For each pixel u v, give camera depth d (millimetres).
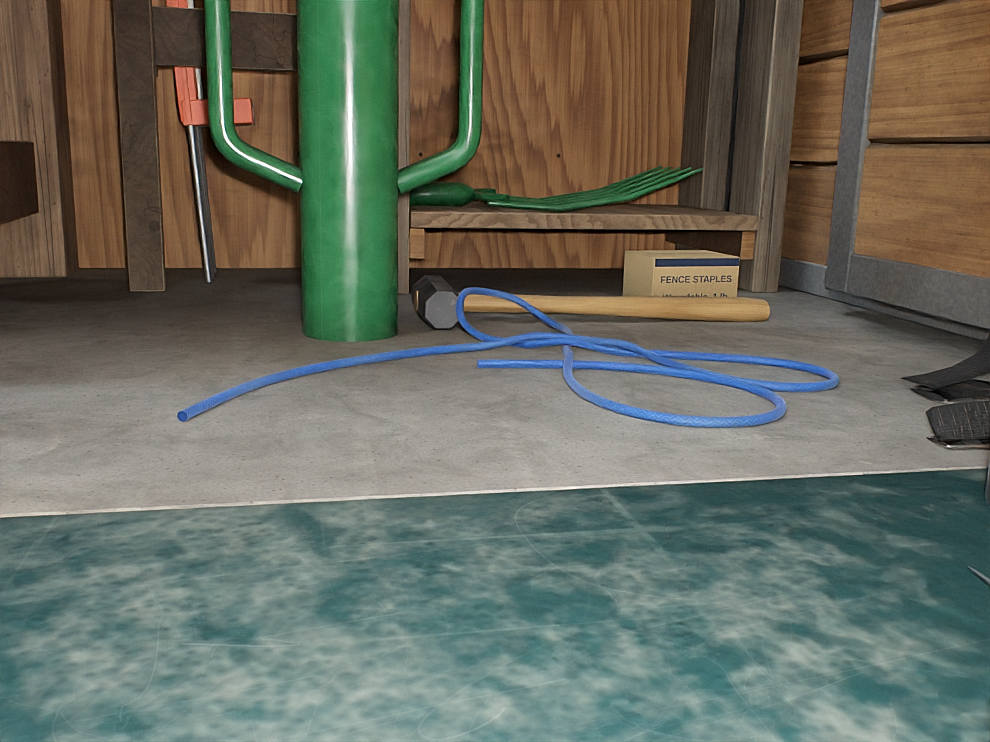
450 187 1274
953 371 736
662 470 535
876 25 1007
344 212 848
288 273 1343
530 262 1475
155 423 600
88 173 1317
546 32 1404
